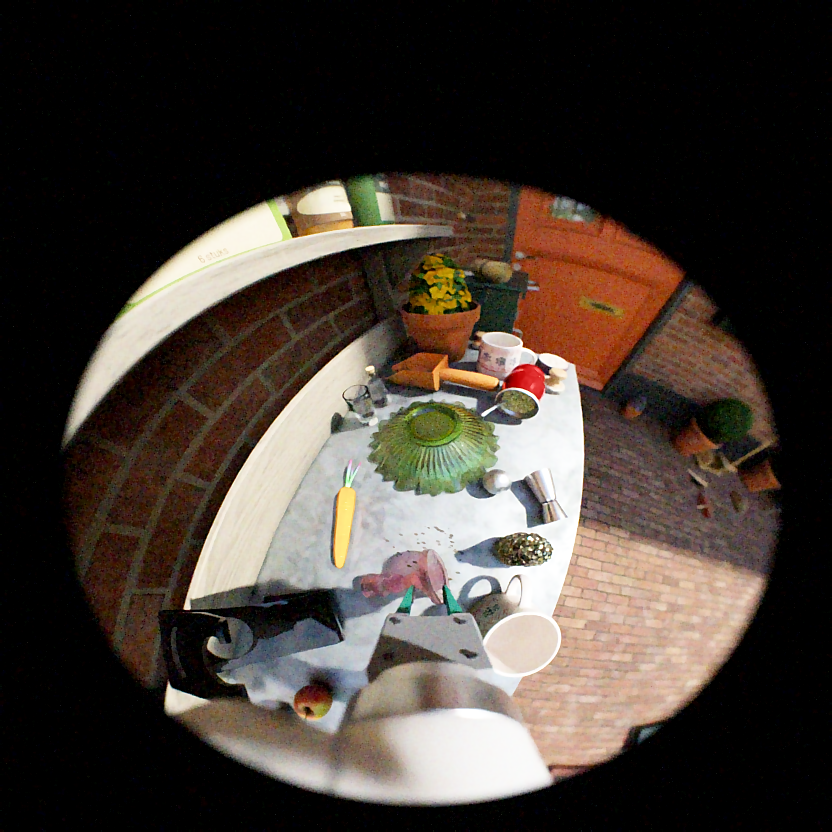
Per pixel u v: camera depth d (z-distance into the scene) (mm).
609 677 649
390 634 109
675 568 829
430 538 300
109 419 88
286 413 271
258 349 225
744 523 779
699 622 626
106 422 86
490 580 268
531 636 208
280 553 309
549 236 511
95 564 86
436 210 309
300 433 313
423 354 388
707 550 807
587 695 627
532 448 339
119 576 112
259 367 245
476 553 285
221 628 88
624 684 601
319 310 278
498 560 277
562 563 263
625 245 376
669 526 948
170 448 166
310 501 341
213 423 216
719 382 647
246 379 235
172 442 166
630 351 964
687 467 1082
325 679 218
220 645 206
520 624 230
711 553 789
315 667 227
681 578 790
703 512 907
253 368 235
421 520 311
